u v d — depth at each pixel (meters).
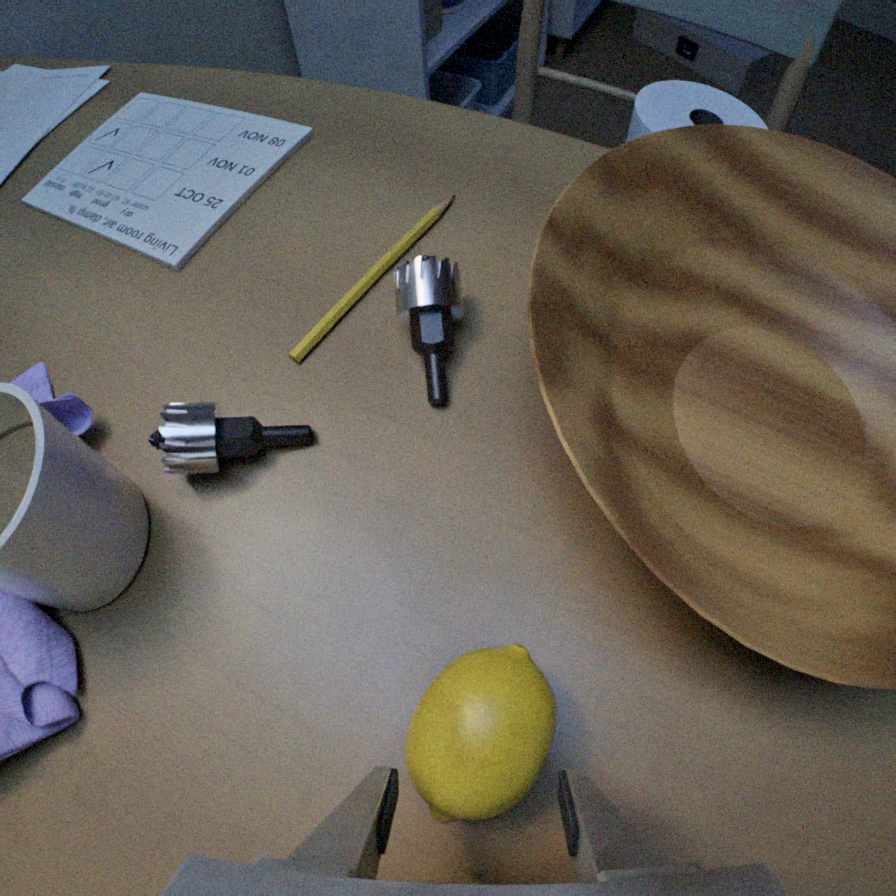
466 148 0.375
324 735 0.236
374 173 0.367
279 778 0.228
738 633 0.167
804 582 0.227
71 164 0.390
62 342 0.323
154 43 0.725
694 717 0.234
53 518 0.195
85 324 0.328
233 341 0.316
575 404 0.218
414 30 0.869
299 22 0.929
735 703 0.235
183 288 0.334
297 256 0.339
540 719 0.194
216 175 0.366
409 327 0.315
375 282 0.329
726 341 0.301
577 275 0.248
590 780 0.166
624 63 1.619
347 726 0.237
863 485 0.265
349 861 0.122
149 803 0.222
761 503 0.265
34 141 0.416
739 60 1.449
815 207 0.277
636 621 0.252
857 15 1.816
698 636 0.248
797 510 0.263
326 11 0.887
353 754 0.233
